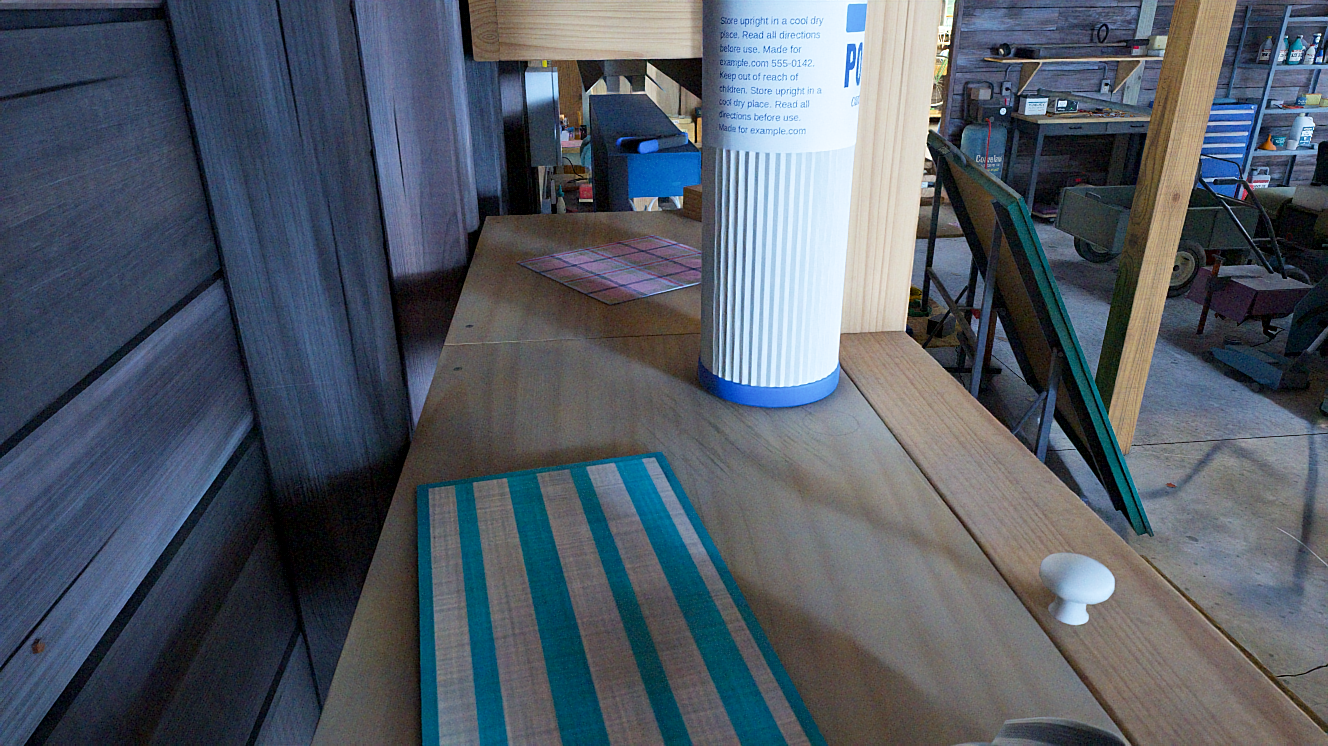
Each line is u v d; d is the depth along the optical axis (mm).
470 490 571
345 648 437
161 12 530
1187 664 422
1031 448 3179
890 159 779
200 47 506
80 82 413
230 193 540
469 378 748
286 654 663
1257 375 4437
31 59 376
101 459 416
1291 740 379
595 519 538
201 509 533
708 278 687
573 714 391
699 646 432
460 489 572
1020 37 7492
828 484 581
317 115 528
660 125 2156
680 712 392
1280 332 5147
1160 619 453
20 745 347
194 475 515
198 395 526
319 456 619
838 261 667
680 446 632
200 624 511
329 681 698
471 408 693
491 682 410
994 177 2965
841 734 384
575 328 860
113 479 426
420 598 468
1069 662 426
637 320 880
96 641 404
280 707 628
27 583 357
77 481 396
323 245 560
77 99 410
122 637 428
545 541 516
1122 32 7574
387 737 384
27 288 364
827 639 441
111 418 427
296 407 602
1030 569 493
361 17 957
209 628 522
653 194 1803
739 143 617
